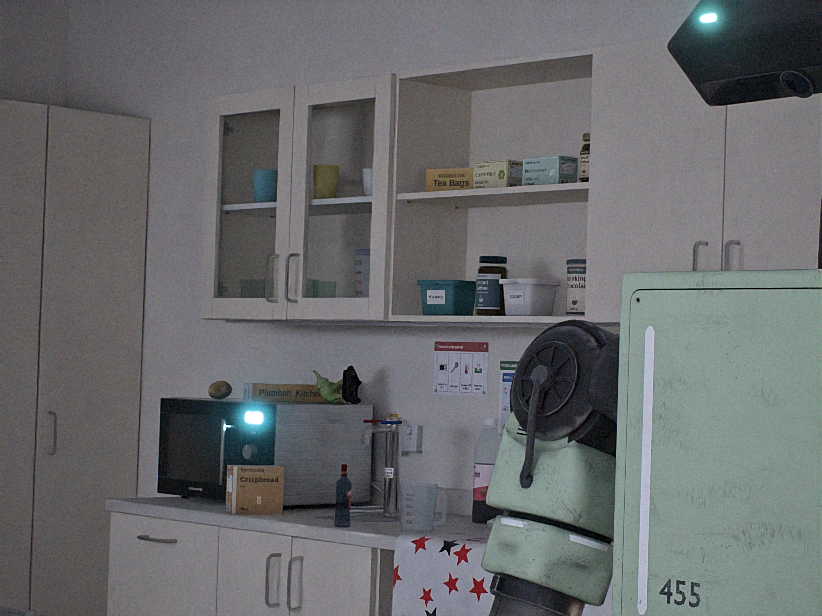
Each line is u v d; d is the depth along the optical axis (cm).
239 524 489.6
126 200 625.1
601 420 135.1
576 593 135.8
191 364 610.5
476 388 516.4
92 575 616.3
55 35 667.3
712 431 124.0
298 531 472.4
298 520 483.0
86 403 614.5
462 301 491.8
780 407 120.1
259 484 497.8
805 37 118.6
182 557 509.9
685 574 125.1
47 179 604.1
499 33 516.0
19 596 597.5
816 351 118.3
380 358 545.3
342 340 557.6
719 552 123.2
